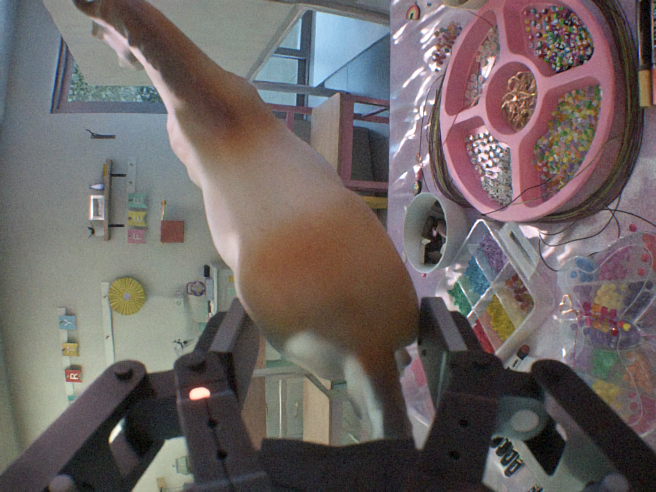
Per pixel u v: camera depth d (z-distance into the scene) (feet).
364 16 5.173
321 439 6.577
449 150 1.921
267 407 10.507
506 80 1.625
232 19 5.154
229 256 0.461
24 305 9.349
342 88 9.653
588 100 1.243
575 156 1.307
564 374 0.321
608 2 1.124
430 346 0.429
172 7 4.602
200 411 0.268
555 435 0.336
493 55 1.712
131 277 10.413
